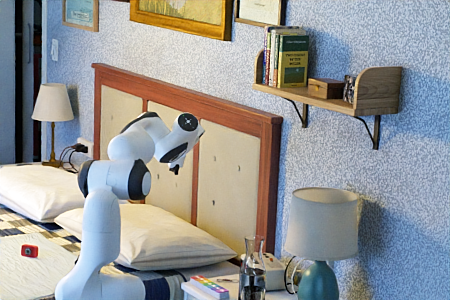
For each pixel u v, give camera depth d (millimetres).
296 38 3376
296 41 3378
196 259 3689
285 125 3622
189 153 4166
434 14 2923
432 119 2963
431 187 2988
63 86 5149
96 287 2818
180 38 4246
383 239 3192
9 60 6490
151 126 3211
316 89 3215
